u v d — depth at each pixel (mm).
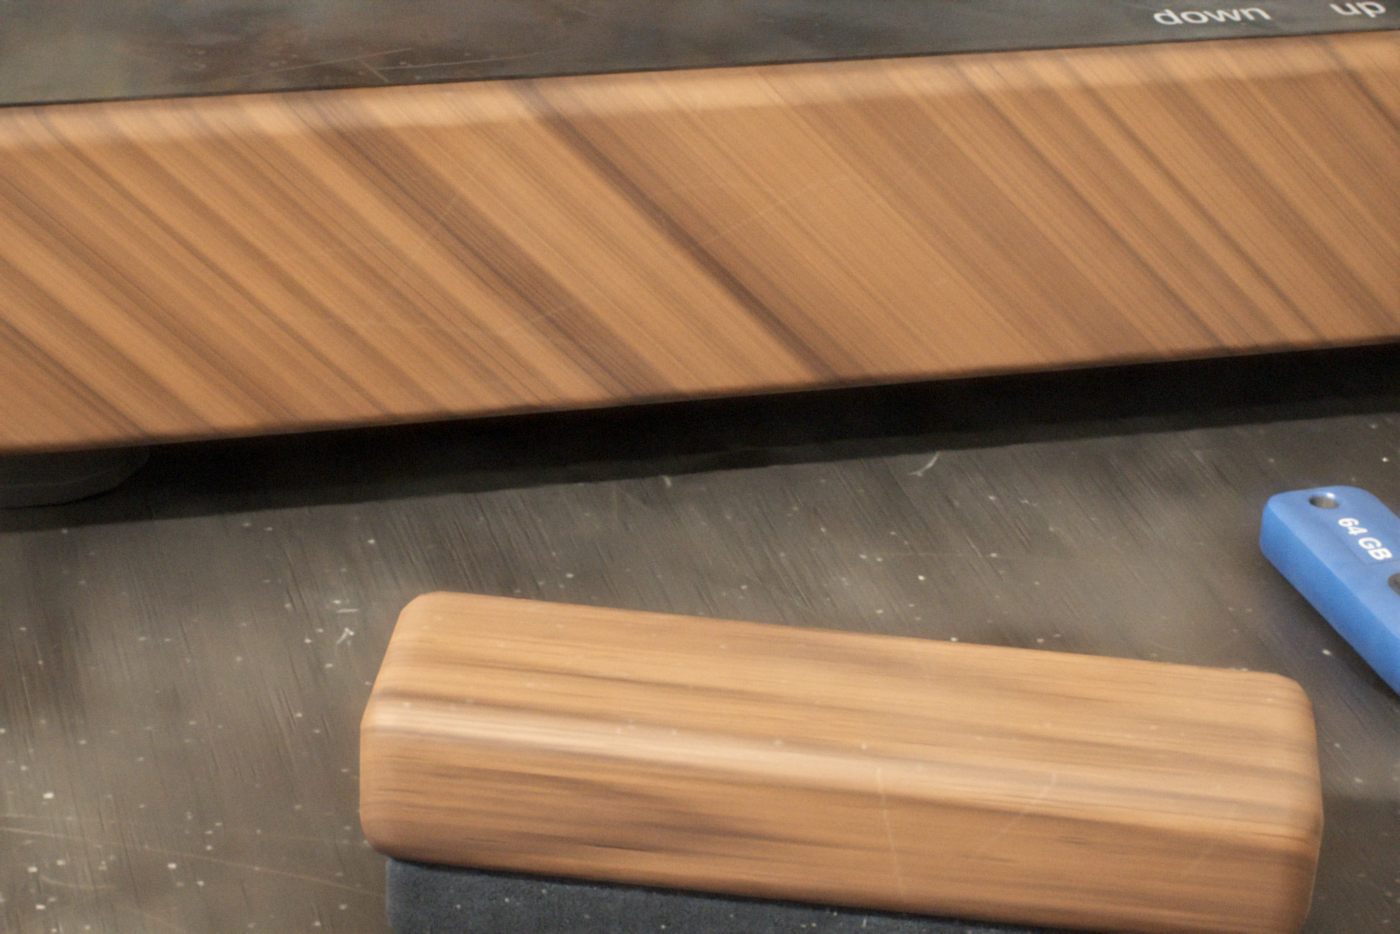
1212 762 397
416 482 518
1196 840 394
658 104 484
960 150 501
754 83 488
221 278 478
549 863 405
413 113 475
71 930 415
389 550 500
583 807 400
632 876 405
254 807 440
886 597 495
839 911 407
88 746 450
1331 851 444
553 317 495
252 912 420
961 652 416
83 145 464
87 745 451
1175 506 524
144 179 468
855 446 536
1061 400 553
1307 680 481
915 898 402
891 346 512
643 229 492
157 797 441
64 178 465
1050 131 503
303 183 475
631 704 402
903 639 419
